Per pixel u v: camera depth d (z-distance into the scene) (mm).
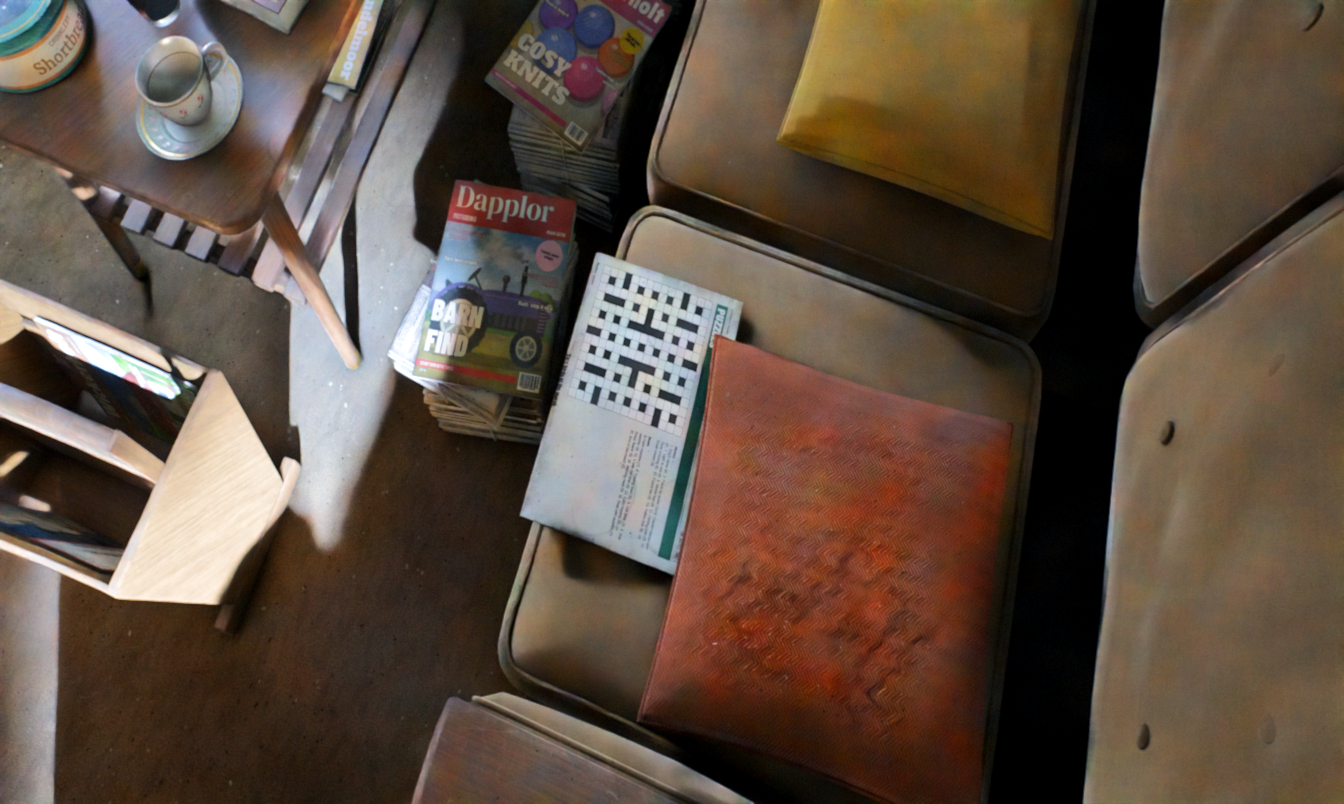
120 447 1067
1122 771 780
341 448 1476
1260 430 714
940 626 863
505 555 1415
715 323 1067
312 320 1552
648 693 884
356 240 1603
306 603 1393
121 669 1364
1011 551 1003
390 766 1315
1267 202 847
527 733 778
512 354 1305
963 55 1079
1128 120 1329
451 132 1677
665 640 889
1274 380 718
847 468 912
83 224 1619
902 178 1085
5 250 1602
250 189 1108
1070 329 1234
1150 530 839
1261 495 696
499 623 1380
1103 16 1372
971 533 894
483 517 1435
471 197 1392
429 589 1399
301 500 1447
